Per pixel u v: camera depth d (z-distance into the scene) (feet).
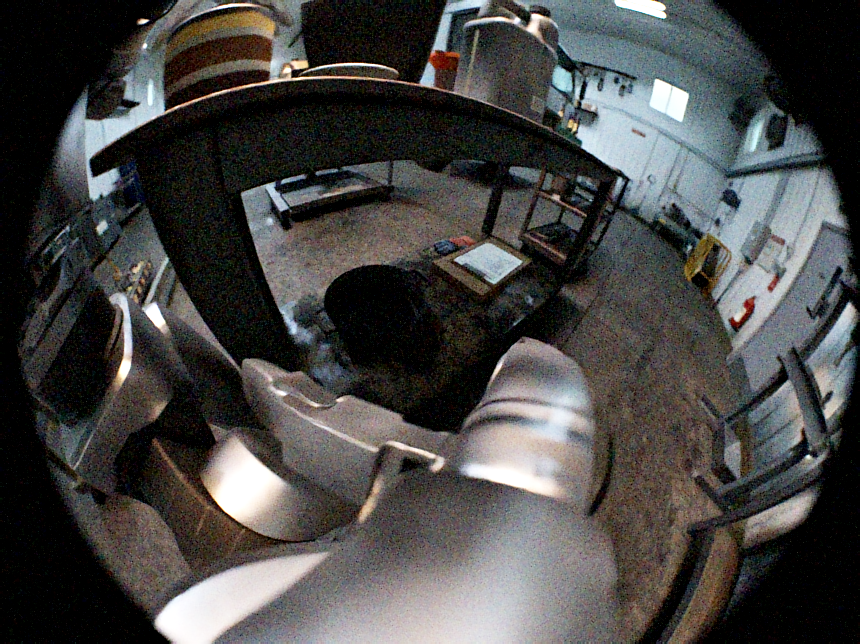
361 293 2.783
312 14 0.307
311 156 0.380
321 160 0.402
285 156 0.341
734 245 5.916
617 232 10.209
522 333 3.820
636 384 3.320
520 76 0.759
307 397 0.217
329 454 0.183
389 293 2.850
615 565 1.251
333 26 0.389
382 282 2.867
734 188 6.193
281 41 13.544
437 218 6.534
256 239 4.814
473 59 0.714
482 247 3.667
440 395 2.875
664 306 5.632
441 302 2.889
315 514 0.312
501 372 0.239
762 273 3.177
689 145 9.104
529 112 0.973
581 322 4.267
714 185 8.920
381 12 0.374
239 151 0.266
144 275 2.670
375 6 0.344
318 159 0.396
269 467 0.299
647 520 1.610
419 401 1.981
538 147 0.877
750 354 3.091
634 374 3.482
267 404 0.224
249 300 0.458
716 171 8.078
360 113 0.379
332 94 0.265
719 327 5.663
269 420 0.225
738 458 1.560
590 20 6.363
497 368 0.275
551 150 0.962
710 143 7.181
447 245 3.740
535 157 0.916
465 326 2.670
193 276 0.316
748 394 2.552
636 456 2.361
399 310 2.677
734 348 4.134
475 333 2.618
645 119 11.093
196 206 0.253
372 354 2.240
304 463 0.190
